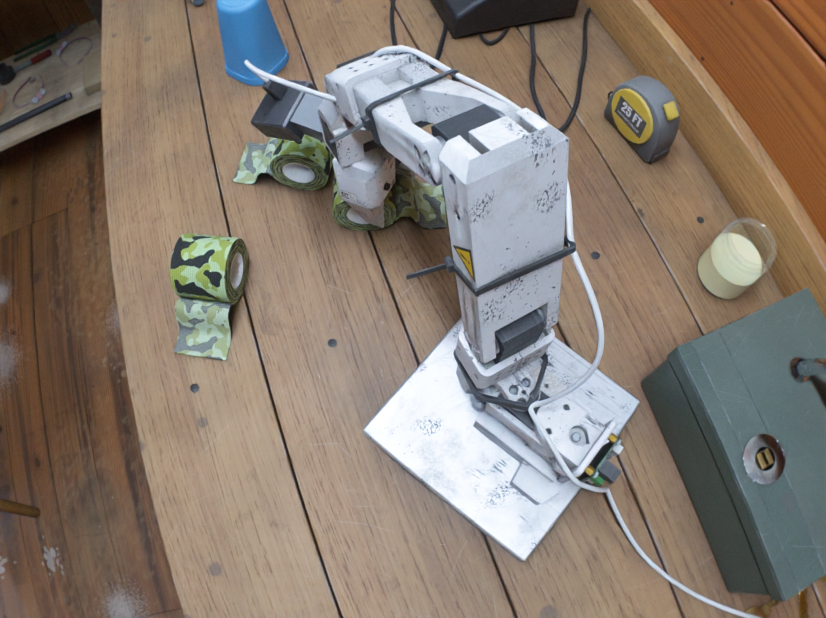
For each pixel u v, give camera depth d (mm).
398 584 407
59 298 1494
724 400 374
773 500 344
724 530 383
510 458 430
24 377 1397
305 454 448
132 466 1309
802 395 373
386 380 472
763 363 384
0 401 1367
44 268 1534
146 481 1295
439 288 505
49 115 1447
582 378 326
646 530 420
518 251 274
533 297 308
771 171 473
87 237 1572
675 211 537
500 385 375
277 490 436
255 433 455
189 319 478
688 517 422
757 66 457
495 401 369
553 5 617
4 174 1684
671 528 419
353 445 451
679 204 540
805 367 366
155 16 665
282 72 612
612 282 506
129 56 635
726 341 391
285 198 543
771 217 484
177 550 415
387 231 528
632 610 394
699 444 394
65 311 1477
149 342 486
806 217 454
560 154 243
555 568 410
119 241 528
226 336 485
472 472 426
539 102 585
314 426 457
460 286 301
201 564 411
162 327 492
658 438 449
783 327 395
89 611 1155
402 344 484
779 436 362
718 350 389
